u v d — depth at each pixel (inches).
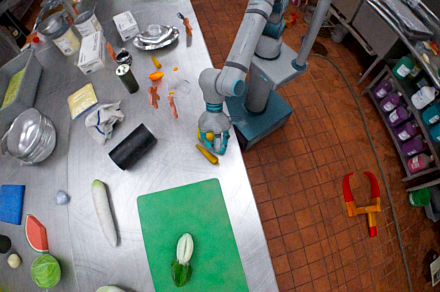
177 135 34.36
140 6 51.02
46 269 22.54
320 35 92.20
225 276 25.57
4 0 31.50
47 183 32.27
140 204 29.90
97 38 41.36
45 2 60.54
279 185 65.52
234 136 33.76
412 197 56.66
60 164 33.58
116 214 29.92
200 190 30.32
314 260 55.64
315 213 61.25
